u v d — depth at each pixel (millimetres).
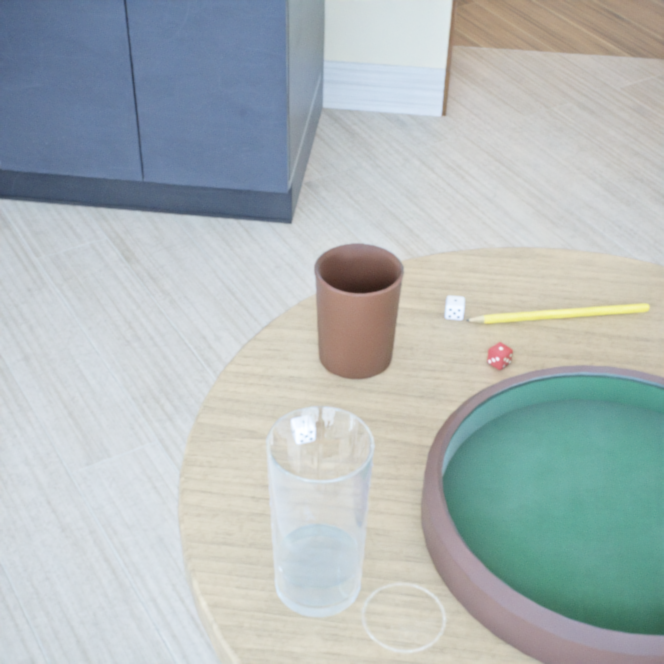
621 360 981
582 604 770
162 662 1621
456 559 764
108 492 1864
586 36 3198
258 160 2320
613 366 975
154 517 1825
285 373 960
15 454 1926
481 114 2850
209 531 827
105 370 2092
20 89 2285
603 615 764
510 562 796
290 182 2378
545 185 2603
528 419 907
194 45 2180
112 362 2109
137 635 1654
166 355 2127
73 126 2323
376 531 830
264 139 2288
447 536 776
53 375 2079
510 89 2953
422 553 815
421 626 768
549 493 847
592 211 2524
